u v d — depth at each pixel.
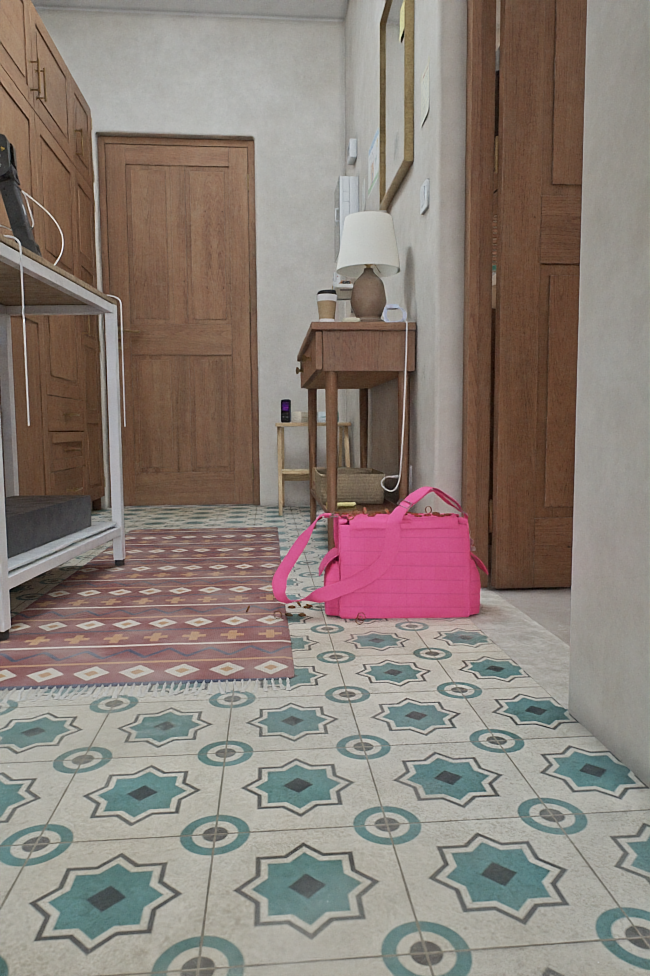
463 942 0.622
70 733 1.057
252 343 4.133
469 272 1.900
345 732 1.054
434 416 1.993
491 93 1.873
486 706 1.149
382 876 0.714
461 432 1.993
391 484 2.695
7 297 2.135
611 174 0.959
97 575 2.187
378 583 1.678
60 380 3.218
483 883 0.702
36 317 2.872
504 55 1.821
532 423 1.918
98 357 3.928
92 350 3.822
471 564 1.690
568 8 1.825
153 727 1.076
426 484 2.102
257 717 1.111
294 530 3.162
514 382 1.903
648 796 0.865
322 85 3.974
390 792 0.879
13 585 1.552
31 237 2.102
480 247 1.909
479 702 1.166
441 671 1.315
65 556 1.849
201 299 4.086
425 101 2.038
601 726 1.011
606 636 0.992
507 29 1.815
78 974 0.588
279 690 1.225
